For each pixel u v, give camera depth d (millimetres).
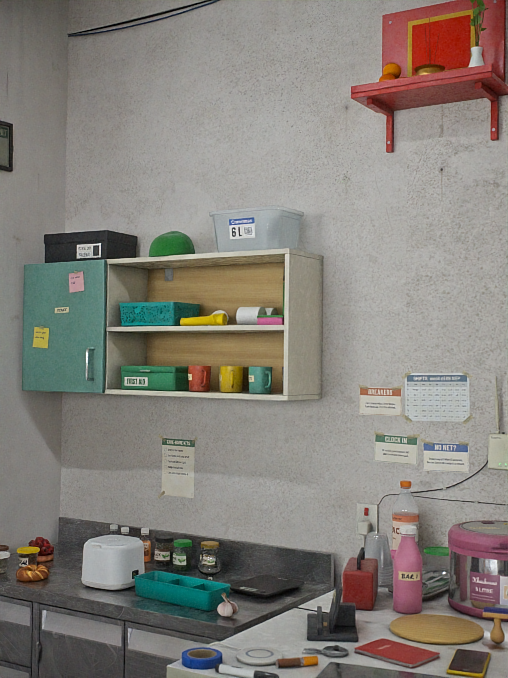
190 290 3379
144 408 3485
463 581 2302
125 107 3571
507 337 2768
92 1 3675
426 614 2260
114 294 3322
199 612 2664
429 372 2895
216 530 3300
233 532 3262
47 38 3641
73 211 3700
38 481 3595
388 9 3000
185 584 2847
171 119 3453
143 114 3524
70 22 3734
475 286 2824
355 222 3042
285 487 3156
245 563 3186
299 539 3122
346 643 2059
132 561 2927
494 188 2801
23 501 3528
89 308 3308
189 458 3367
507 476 2758
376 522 2966
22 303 3525
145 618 2680
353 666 1874
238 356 3263
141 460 3486
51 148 3658
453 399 2850
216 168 3340
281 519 3161
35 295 3450
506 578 2240
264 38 3246
